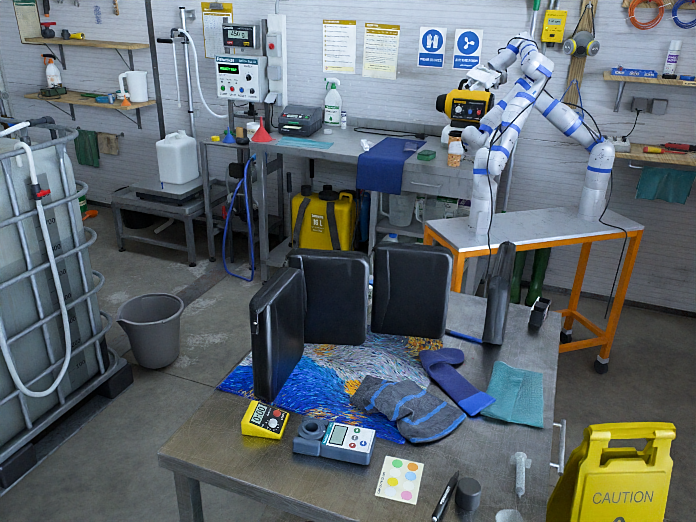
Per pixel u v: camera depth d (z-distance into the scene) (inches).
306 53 134.31
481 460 43.25
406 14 122.71
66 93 158.93
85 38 155.35
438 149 117.90
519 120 83.43
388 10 123.73
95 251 148.16
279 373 49.03
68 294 82.71
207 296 128.34
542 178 126.08
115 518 74.15
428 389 50.86
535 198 128.39
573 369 107.25
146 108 157.27
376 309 57.64
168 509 75.68
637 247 94.85
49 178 75.93
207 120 151.65
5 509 74.89
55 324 81.46
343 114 131.06
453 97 113.88
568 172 123.57
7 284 71.11
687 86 109.35
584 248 105.78
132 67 153.29
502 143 82.87
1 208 70.04
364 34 127.65
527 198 129.04
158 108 155.68
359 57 130.13
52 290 79.83
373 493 40.07
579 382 103.65
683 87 109.65
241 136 133.82
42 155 75.78
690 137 112.57
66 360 81.77
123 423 90.28
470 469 42.39
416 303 56.78
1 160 68.06
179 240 156.27
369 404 47.20
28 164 70.47
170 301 105.19
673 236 121.02
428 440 44.56
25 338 76.97
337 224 123.25
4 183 70.40
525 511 39.07
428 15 121.17
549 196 127.09
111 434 87.99
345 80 133.49
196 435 44.73
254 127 132.14
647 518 59.72
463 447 44.44
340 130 131.33
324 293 54.20
